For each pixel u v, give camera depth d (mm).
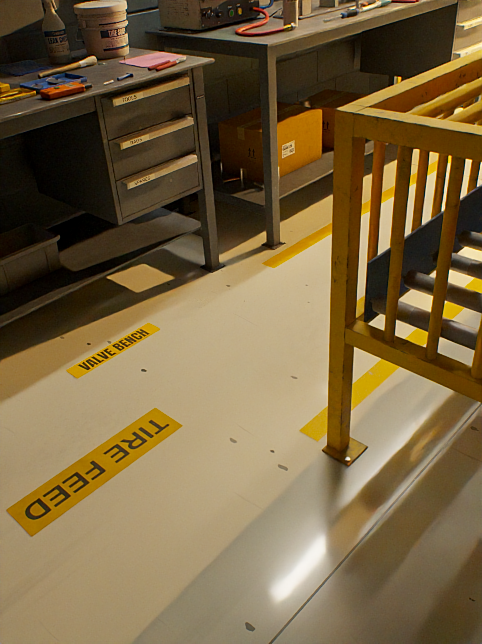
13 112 1891
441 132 1180
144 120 2278
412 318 1494
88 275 2461
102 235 2758
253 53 2555
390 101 1381
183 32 2759
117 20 2427
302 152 3263
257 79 3562
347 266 1501
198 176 2580
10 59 2501
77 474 1861
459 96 1397
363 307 1673
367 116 1275
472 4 3584
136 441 1961
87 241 2717
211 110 3387
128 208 2368
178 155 2458
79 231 2808
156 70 2236
